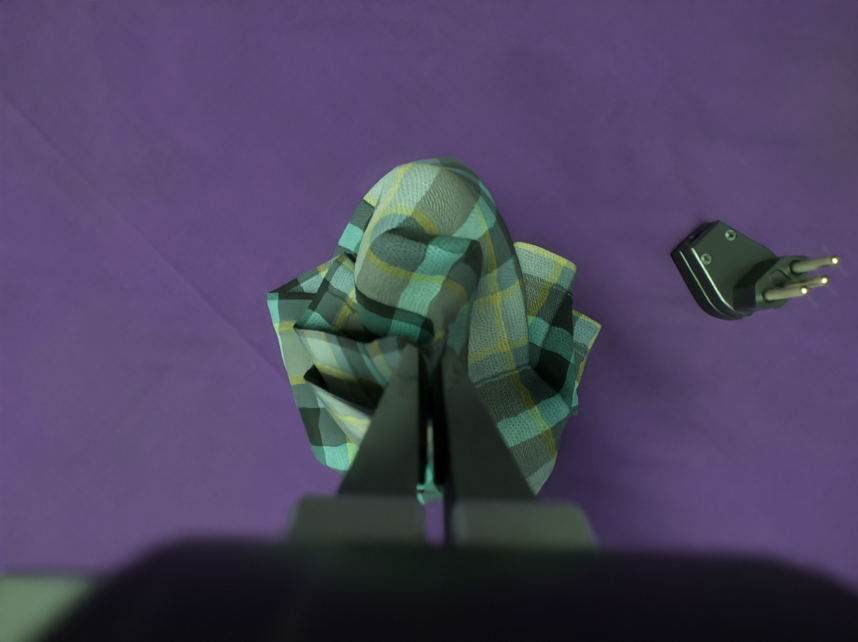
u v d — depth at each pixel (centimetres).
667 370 25.0
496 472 6.3
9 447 25.0
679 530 24.6
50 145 25.7
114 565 24.7
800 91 25.6
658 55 25.8
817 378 24.9
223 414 25.0
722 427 24.8
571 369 21.9
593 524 24.6
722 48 25.8
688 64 25.7
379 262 15.9
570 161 25.5
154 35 26.0
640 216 25.4
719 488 24.7
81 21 26.0
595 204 25.4
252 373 25.1
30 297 25.3
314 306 24.3
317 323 24.3
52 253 25.5
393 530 5.0
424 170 17.0
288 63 25.9
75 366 25.2
